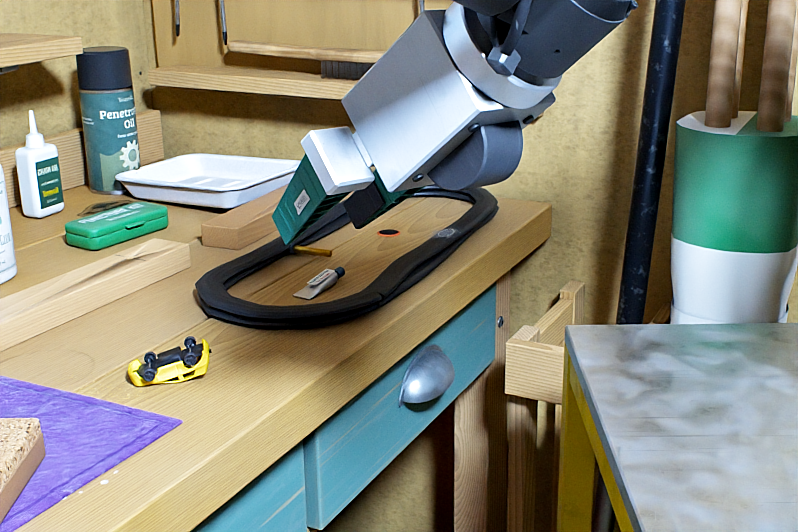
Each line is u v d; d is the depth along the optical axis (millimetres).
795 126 1004
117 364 806
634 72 1162
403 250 1067
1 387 764
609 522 1213
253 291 959
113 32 1398
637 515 611
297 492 835
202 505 667
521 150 530
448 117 501
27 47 1117
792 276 1045
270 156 1422
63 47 1163
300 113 1379
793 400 748
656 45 1022
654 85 1033
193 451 674
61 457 664
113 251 1077
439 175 533
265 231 1119
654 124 1045
